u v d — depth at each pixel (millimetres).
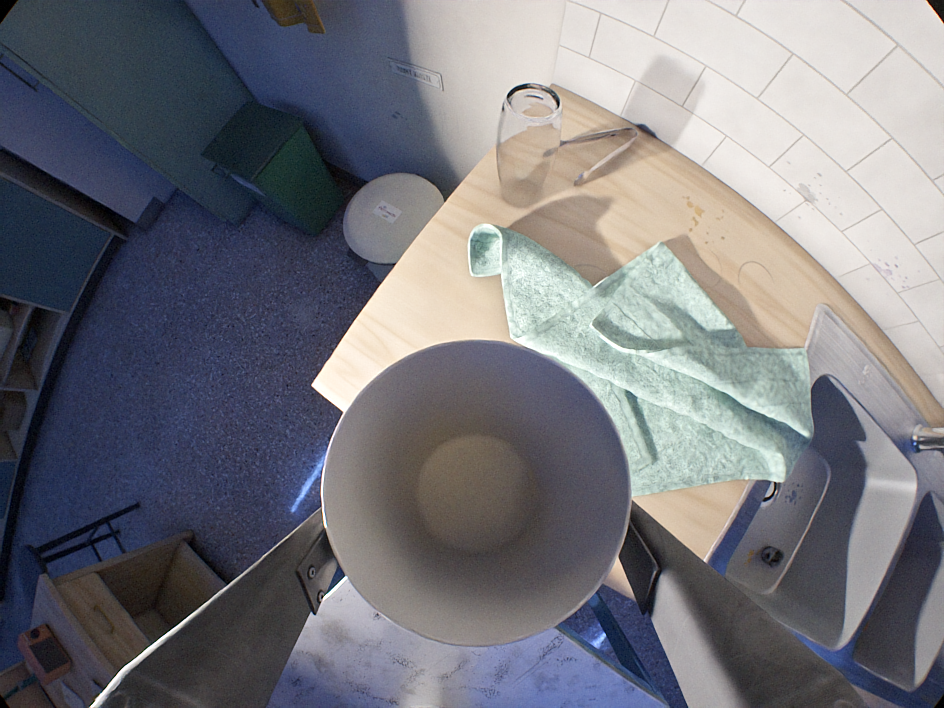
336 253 1415
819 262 402
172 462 1319
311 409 1326
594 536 90
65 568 1248
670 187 429
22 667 471
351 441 96
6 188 750
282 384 1346
